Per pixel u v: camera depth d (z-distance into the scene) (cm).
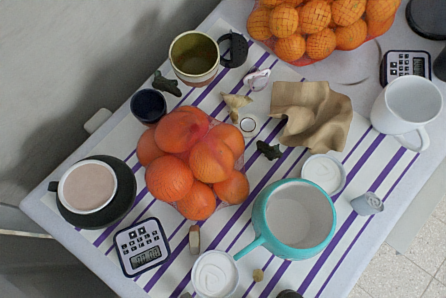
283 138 63.5
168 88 64.4
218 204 60.7
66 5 54.3
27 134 64.9
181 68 66.0
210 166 49.4
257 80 63.5
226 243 58.9
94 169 56.6
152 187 50.6
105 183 56.0
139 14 68.3
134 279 57.3
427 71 65.9
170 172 49.8
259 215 50.4
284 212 59.9
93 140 63.9
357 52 69.4
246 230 59.5
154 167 50.5
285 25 59.9
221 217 60.1
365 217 60.4
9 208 73.1
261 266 58.0
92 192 55.6
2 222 74.8
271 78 67.7
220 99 66.4
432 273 141.1
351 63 68.8
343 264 58.4
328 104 66.0
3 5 47.4
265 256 58.4
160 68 68.4
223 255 56.0
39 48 55.2
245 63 68.5
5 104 57.0
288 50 63.6
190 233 55.2
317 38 64.1
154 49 79.6
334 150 61.5
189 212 54.7
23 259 73.0
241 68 68.2
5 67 52.9
